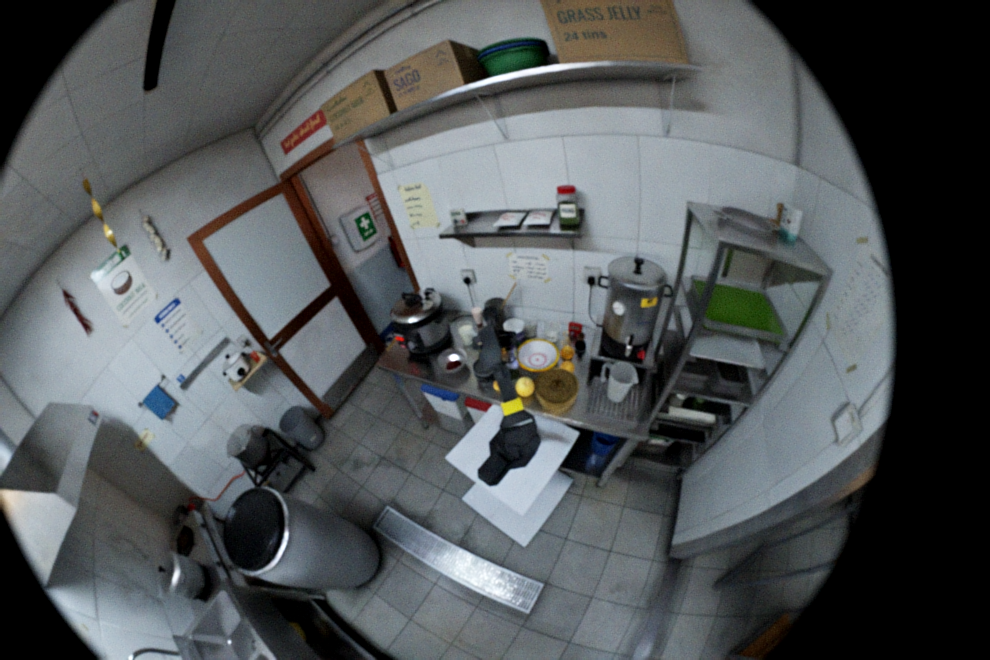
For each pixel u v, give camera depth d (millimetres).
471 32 595
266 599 769
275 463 1747
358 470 1985
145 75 243
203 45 335
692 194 607
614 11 228
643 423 842
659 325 1050
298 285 2061
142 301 1119
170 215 1166
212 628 506
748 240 375
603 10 242
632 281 749
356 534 1277
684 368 842
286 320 2021
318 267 2189
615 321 886
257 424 2010
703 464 898
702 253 713
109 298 896
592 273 1088
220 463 1697
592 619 742
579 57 390
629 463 1359
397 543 1455
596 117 651
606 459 1319
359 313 2695
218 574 778
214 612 557
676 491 1066
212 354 1608
